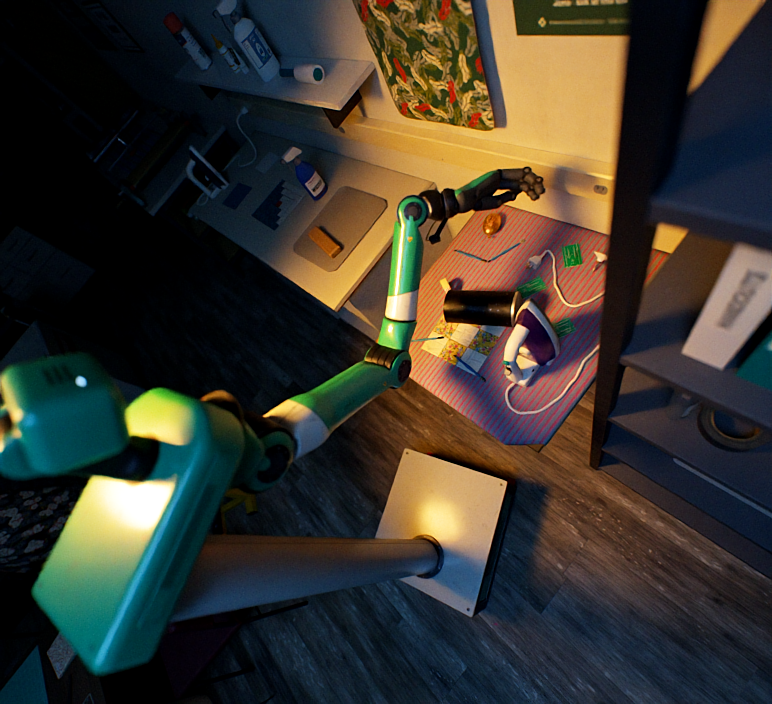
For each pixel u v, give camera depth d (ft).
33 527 6.903
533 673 4.918
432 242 3.214
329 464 7.350
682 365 1.987
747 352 1.892
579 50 2.447
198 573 1.870
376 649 5.791
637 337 2.128
